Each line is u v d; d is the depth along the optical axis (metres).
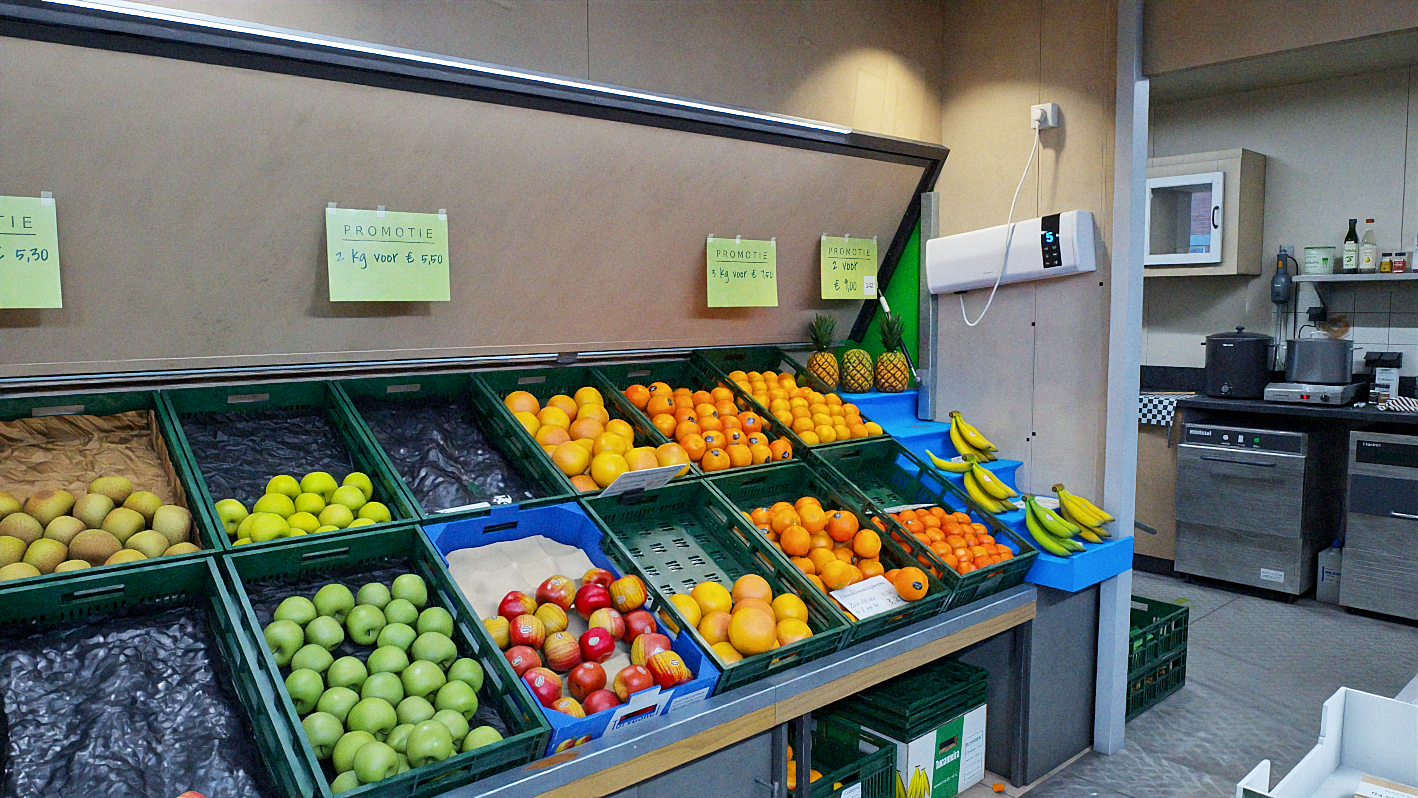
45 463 1.983
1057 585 2.656
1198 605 4.421
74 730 1.487
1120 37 2.772
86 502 1.818
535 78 2.217
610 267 2.730
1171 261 4.918
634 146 2.532
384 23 2.016
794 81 2.831
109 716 1.496
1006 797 2.710
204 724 1.551
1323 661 3.696
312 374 2.465
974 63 3.204
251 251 2.086
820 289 3.363
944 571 2.466
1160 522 4.870
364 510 2.086
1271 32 2.508
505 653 1.854
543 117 2.321
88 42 1.682
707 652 1.981
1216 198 4.725
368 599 1.858
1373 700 1.251
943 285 3.232
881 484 3.068
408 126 2.132
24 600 1.578
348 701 1.625
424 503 2.242
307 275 2.197
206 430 2.253
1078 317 2.985
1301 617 4.225
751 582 2.247
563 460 2.393
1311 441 4.323
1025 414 3.150
